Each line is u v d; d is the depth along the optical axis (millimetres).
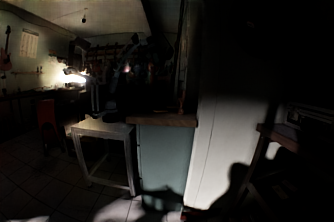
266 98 493
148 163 627
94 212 605
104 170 1100
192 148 593
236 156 557
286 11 382
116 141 1794
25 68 1521
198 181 584
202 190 603
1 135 838
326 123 241
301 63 451
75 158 1173
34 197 480
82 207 610
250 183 481
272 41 308
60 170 903
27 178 603
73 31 2785
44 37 1845
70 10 1717
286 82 476
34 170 739
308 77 469
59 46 2473
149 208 723
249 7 285
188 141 602
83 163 784
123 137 707
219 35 431
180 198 699
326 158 153
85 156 1197
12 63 1150
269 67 460
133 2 1491
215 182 592
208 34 430
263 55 324
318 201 177
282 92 488
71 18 2048
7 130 978
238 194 559
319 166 168
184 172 646
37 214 373
